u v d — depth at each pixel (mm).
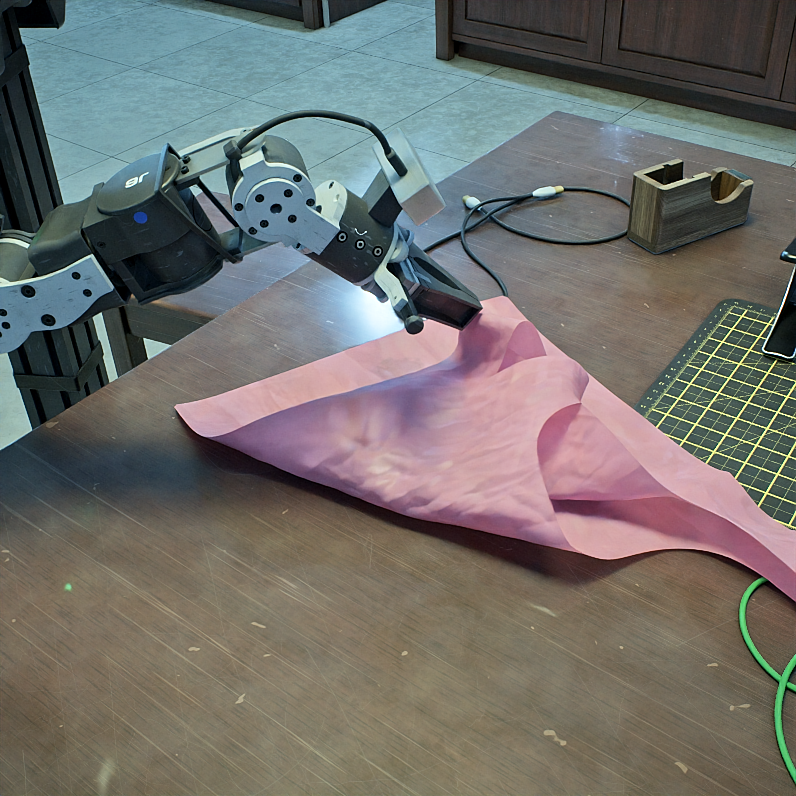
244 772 608
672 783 592
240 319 1007
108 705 649
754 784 589
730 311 980
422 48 4033
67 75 3938
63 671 672
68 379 948
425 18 4336
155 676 666
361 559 743
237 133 723
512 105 3529
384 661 669
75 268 696
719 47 3245
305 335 980
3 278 714
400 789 595
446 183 1232
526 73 3770
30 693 659
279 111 3565
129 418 886
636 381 901
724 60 3256
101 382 1017
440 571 730
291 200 680
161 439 862
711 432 838
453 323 802
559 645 674
